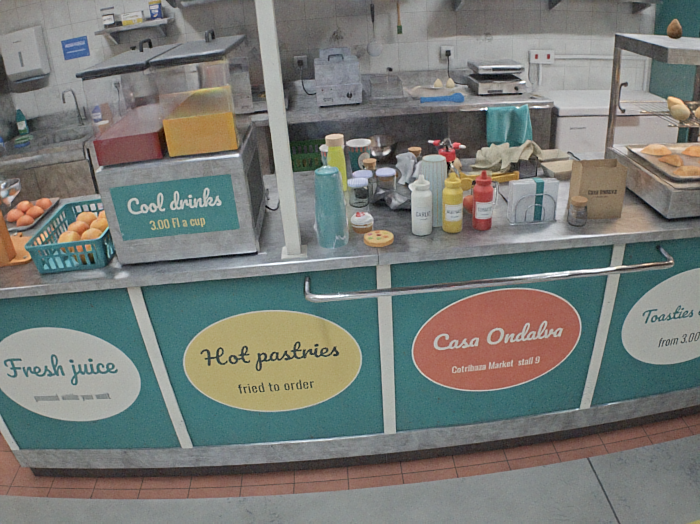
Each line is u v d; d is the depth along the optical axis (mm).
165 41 3367
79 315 1555
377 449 1890
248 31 3382
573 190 1608
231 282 1531
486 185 1501
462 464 1950
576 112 3153
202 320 1588
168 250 1491
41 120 3524
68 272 1519
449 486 1866
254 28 3376
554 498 1767
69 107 3520
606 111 3156
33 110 3500
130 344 1617
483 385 1783
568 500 1750
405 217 1682
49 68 3355
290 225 1462
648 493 1719
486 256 1540
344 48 3331
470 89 3438
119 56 1480
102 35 3303
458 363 1727
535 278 1422
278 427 1820
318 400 1767
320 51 3331
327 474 1956
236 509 1830
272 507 1834
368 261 1491
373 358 1695
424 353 1697
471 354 1713
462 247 1488
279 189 1410
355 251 1506
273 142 1347
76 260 1521
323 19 3378
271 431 1828
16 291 1466
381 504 1821
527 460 1933
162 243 1479
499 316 1646
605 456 1899
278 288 1550
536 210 1579
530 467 1902
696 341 1770
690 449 1858
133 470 1946
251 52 3452
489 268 1561
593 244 1508
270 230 1666
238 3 3288
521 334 1687
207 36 1488
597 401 1870
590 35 3496
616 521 1642
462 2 3197
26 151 3035
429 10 3384
